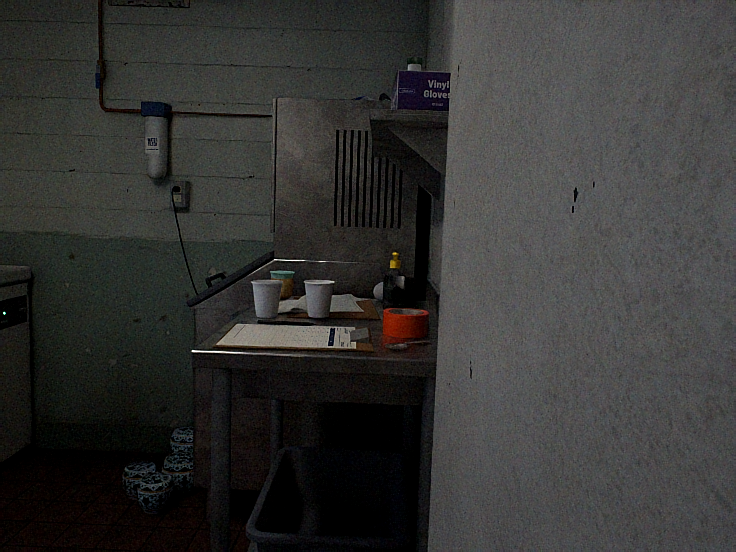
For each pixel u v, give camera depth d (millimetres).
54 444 2780
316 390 1322
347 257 2027
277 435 1872
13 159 2647
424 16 2544
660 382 161
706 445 137
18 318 2575
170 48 2581
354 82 2579
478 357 447
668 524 154
